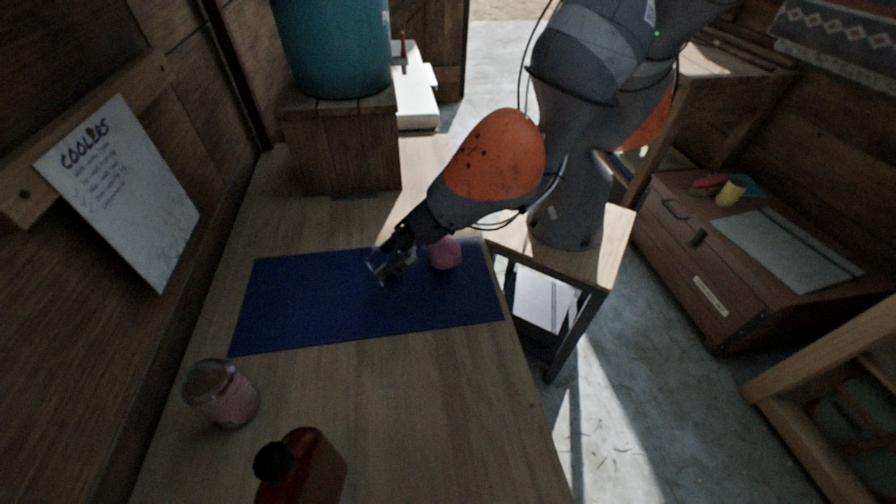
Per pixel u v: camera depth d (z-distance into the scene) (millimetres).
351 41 679
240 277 717
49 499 371
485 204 517
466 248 789
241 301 677
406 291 701
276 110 725
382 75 775
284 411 538
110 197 453
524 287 1410
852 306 1300
